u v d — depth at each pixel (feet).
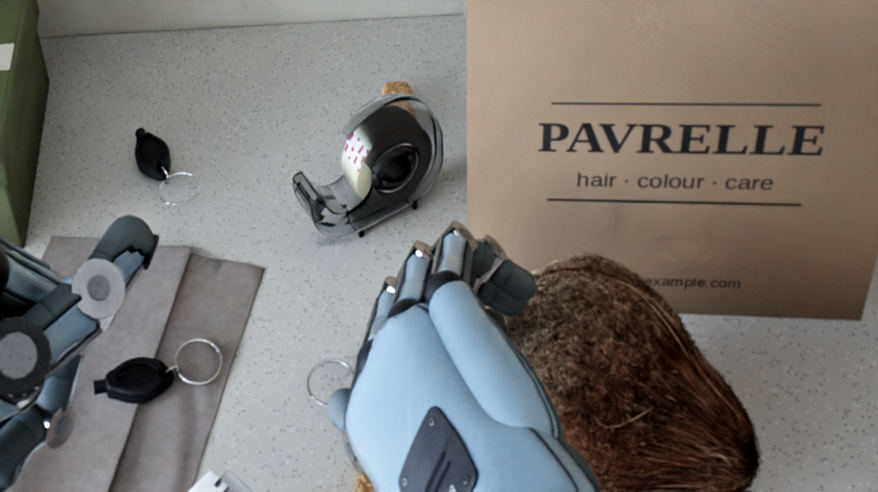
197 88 3.072
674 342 2.026
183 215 2.789
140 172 2.899
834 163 2.176
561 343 2.013
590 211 2.326
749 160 2.201
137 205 2.828
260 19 3.203
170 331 2.552
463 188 2.735
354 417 1.739
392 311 1.740
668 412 1.983
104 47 3.227
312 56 3.097
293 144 2.896
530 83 2.181
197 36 3.208
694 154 2.213
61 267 2.720
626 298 2.038
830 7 2.005
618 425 1.968
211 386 2.457
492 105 2.221
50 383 1.510
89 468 2.351
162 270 2.662
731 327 2.403
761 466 2.199
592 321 2.012
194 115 3.007
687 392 2.004
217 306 2.594
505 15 2.110
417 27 3.120
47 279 1.548
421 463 1.575
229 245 2.711
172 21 3.231
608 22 2.086
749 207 2.261
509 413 1.513
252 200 2.793
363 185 2.610
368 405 1.712
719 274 2.365
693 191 2.261
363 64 3.052
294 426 2.379
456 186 2.742
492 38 2.140
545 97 2.193
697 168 2.229
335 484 2.284
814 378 2.304
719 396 2.040
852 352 2.331
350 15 3.172
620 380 1.975
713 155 2.207
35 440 1.501
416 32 3.108
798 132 2.151
